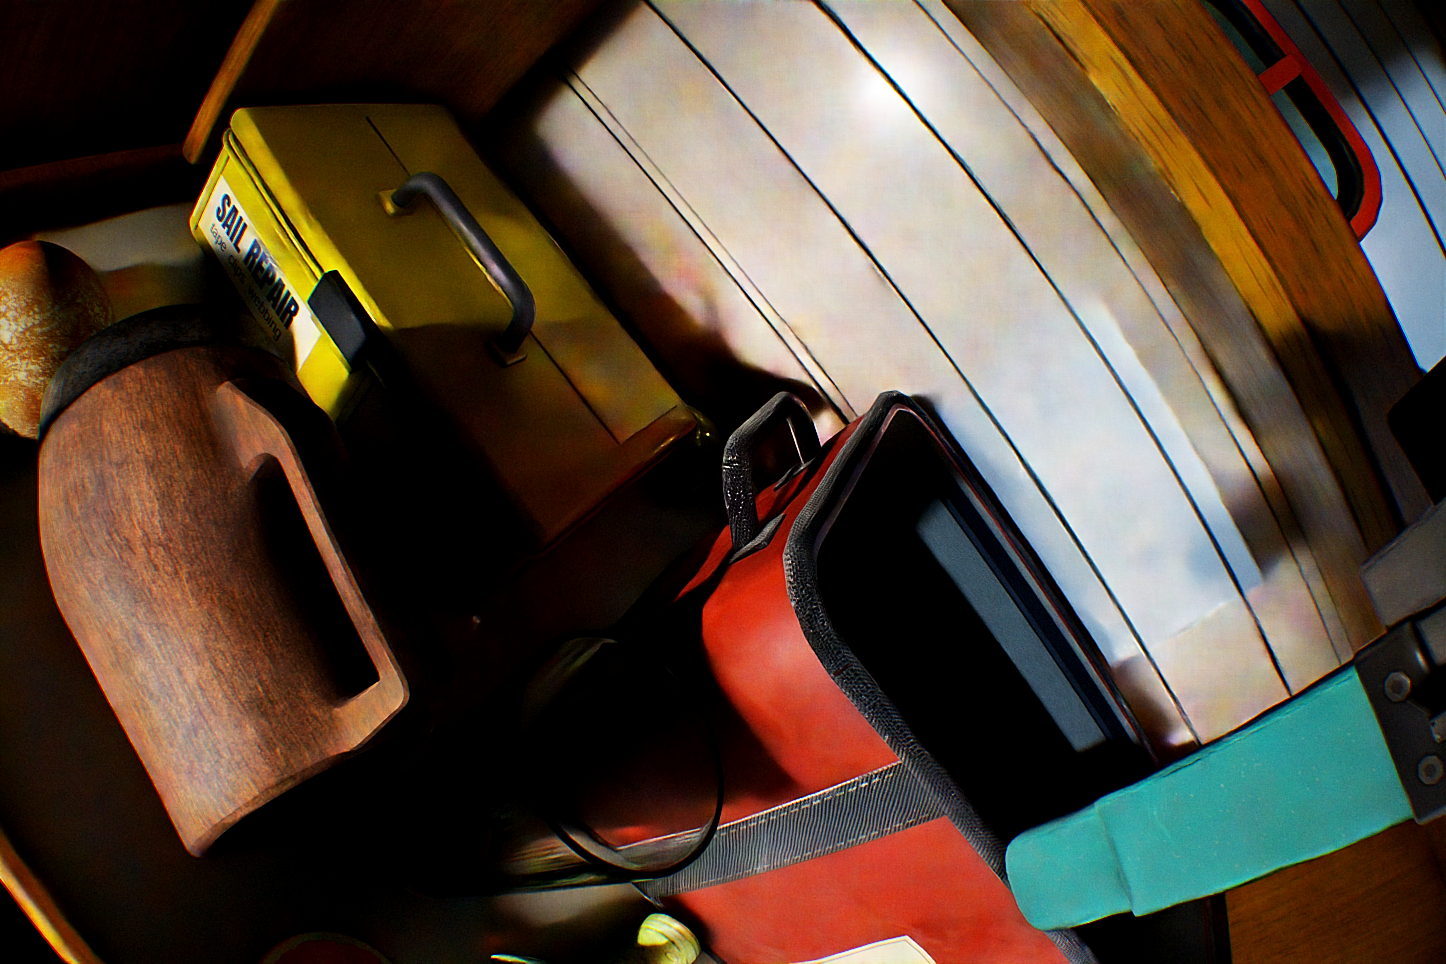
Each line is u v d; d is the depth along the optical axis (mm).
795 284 578
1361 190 245
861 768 298
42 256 244
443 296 396
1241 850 99
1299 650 530
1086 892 133
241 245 369
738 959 386
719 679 305
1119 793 124
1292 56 241
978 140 494
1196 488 523
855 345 580
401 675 195
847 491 360
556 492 384
